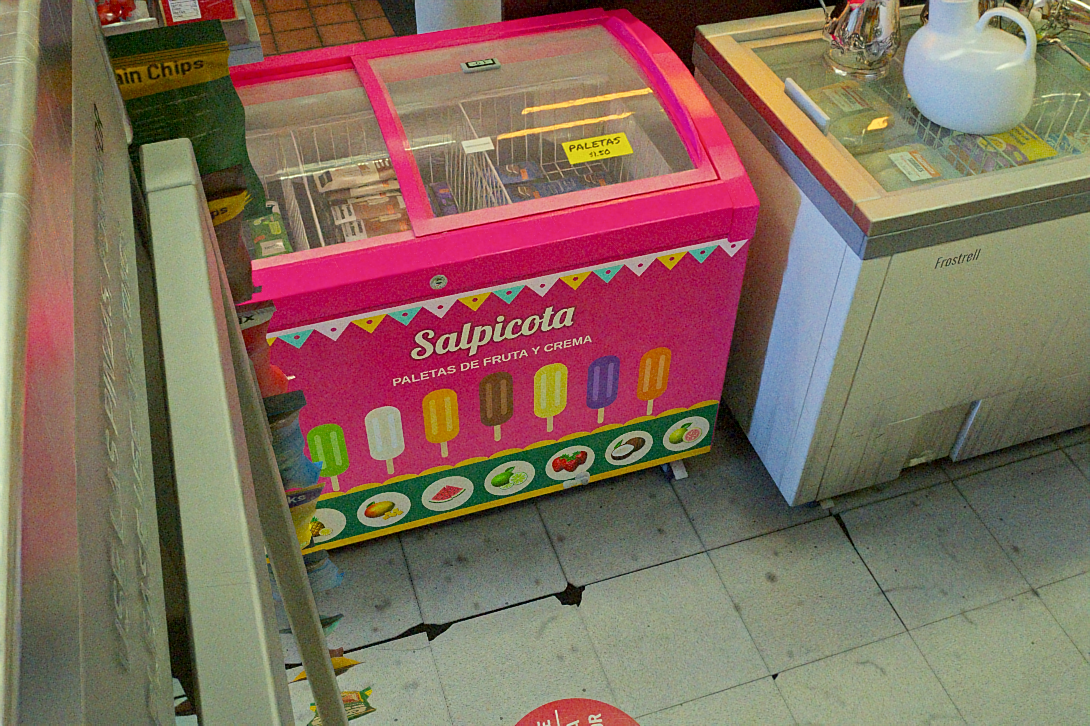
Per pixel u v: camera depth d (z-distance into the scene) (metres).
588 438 2.092
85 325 0.205
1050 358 2.081
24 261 0.164
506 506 2.281
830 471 2.105
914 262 1.732
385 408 1.847
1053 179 1.706
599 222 1.726
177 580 0.514
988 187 1.687
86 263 0.222
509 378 1.897
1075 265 1.887
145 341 0.383
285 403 0.497
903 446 2.130
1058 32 1.999
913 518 2.265
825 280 1.811
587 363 1.936
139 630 0.190
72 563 0.149
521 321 1.807
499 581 2.145
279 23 3.844
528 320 1.810
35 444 0.144
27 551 0.129
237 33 1.696
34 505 0.137
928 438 2.180
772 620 2.084
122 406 0.227
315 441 1.848
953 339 1.923
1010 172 1.720
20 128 0.189
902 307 1.806
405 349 1.765
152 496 0.240
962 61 1.772
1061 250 1.841
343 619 2.078
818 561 2.185
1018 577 2.158
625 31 2.005
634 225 1.734
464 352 1.814
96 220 0.248
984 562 2.184
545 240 1.700
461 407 1.909
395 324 1.719
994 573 2.165
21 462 0.136
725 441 2.418
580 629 2.067
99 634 0.160
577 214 1.724
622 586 2.139
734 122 2.012
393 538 2.218
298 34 3.784
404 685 1.978
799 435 2.039
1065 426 2.299
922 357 1.931
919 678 1.995
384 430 1.886
